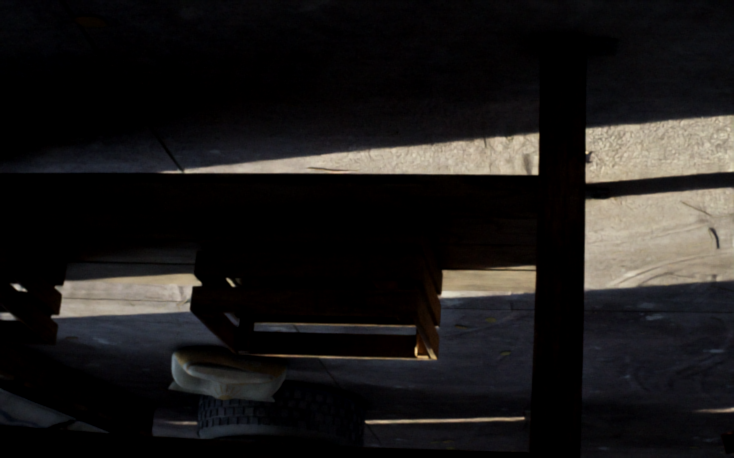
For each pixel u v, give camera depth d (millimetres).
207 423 4295
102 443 1825
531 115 2213
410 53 2032
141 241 2302
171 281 2520
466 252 2237
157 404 4773
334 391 4330
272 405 4196
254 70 2124
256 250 2144
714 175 2396
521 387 4103
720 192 2472
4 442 1847
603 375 3896
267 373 3880
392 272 2061
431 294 2188
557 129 1883
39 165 2583
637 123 2210
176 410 4850
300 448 1782
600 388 4058
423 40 1988
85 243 2336
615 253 2847
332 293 2065
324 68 2101
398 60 2057
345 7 1907
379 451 1764
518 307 3279
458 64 2055
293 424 4183
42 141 2463
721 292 3061
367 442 5176
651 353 3625
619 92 2104
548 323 1779
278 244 2120
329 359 3918
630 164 2378
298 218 2124
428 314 2152
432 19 1924
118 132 2400
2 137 2456
